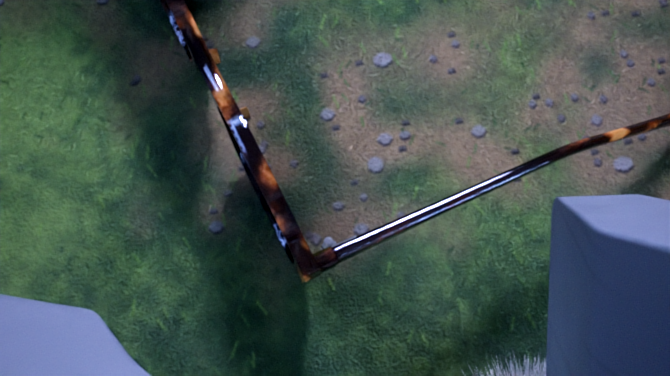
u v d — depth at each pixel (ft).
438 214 1.175
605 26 1.375
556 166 1.322
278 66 1.359
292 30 1.373
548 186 1.314
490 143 1.330
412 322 1.267
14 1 1.384
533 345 1.260
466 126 1.336
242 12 1.380
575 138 1.332
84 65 1.359
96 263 1.287
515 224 1.301
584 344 0.493
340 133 1.334
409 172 1.319
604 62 1.361
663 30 1.373
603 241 0.461
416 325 1.266
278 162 1.323
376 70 1.358
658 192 1.312
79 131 1.334
